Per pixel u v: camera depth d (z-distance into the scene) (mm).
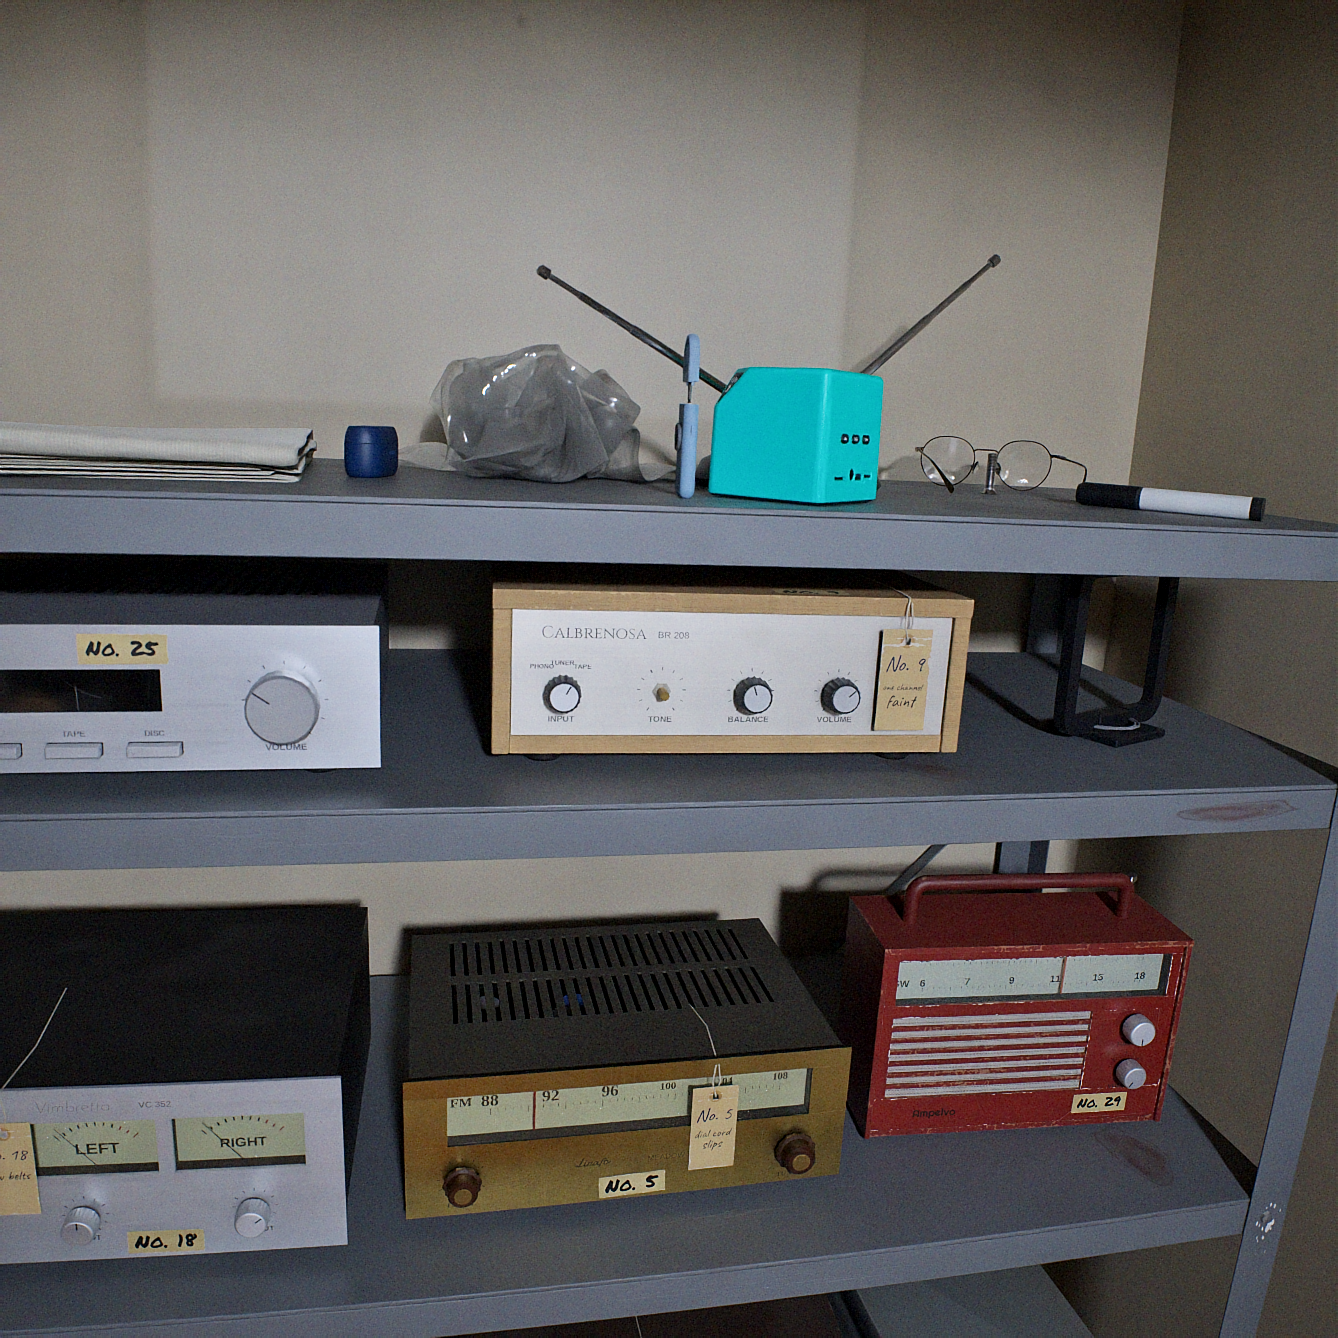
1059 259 1125
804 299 1083
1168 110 1112
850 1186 849
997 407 1149
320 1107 718
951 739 757
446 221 1001
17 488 558
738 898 1220
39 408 968
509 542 614
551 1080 772
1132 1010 910
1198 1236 845
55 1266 719
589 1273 748
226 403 999
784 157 1048
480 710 855
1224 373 1044
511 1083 766
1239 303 1022
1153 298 1151
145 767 640
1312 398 934
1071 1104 924
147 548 577
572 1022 841
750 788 703
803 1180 854
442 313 1019
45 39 902
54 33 903
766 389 686
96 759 633
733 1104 808
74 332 960
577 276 1036
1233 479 1034
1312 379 934
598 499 648
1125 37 1085
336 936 916
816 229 1069
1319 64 915
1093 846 1264
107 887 1078
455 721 821
